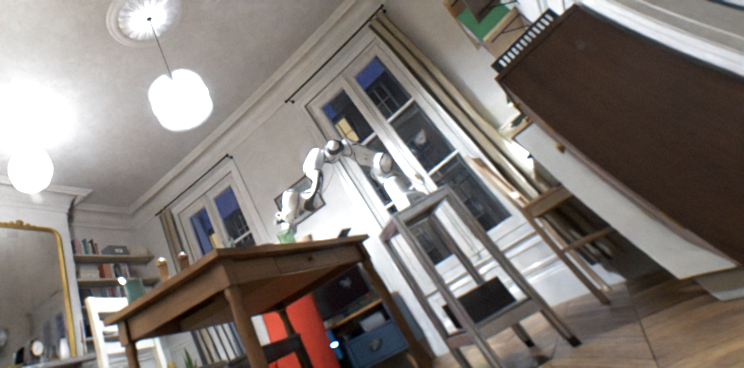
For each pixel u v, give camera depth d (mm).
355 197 3547
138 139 4537
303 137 4273
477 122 2905
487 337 1454
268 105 4739
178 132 4691
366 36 4156
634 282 2010
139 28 3512
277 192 4220
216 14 3752
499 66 1472
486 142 2791
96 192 4989
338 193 3706
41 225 4320
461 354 1648
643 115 1085
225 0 3684
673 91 1066
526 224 2510
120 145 4506
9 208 4223
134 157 4738
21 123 3815
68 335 3466
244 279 1356
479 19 2214
